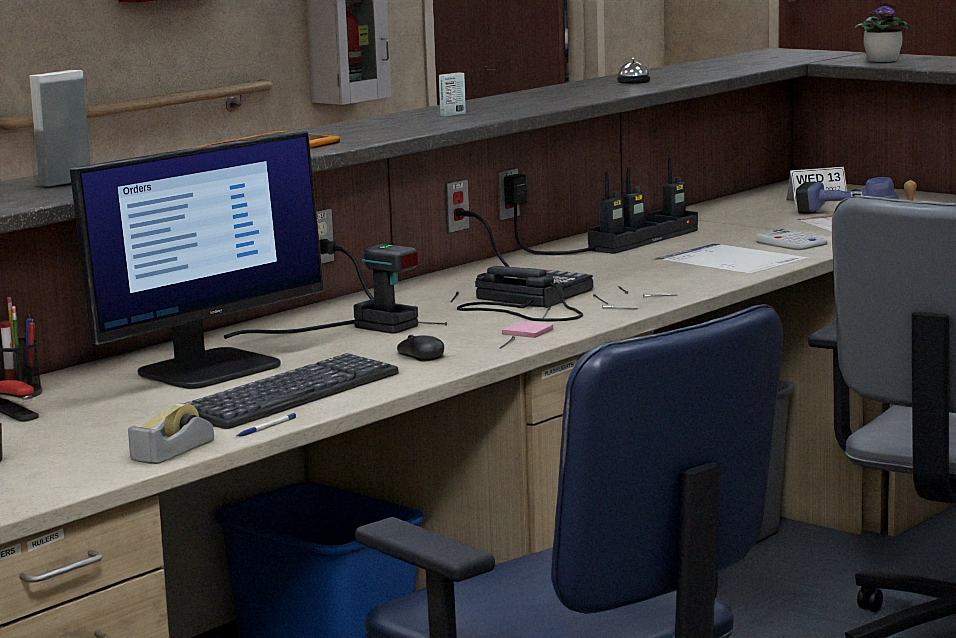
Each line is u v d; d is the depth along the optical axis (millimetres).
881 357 3897
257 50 7527
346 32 7619
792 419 5012
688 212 4977
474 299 4317
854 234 3843
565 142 4911
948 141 5328
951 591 4240
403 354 3872
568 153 4925
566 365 3960
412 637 3159
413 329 4069
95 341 3578
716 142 5387
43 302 3809
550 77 9175
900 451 4018
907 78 5224
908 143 5410
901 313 3835
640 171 5152
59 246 3820
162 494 4080
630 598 2930
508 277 4329
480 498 4029
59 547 3083
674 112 5228
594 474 2820
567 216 4954
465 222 4667
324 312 4246
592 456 2808
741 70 5316
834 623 4401
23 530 2997
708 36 9228
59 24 6845
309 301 4332
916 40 8502
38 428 3459
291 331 4065
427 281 4511
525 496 3950
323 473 4338
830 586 4617
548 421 3942
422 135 4343
